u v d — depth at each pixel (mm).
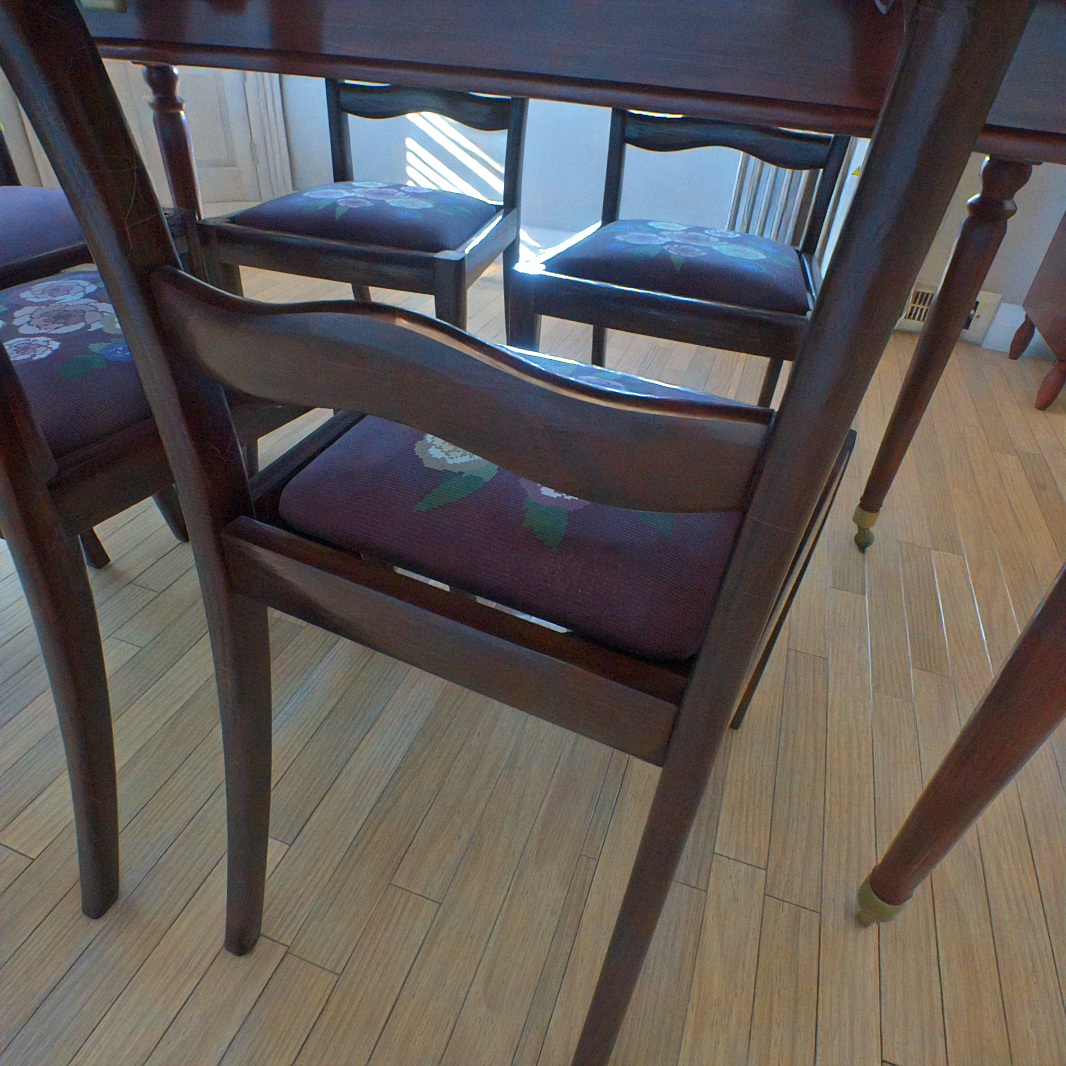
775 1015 631
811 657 1001
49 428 517
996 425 1658
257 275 2169
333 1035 596
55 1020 588
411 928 672
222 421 426
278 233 1008
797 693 945
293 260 1014
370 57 343
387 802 778
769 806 805
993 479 1448
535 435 286
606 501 298
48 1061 564
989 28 151
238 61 362
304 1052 585
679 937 682
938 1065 606
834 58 285
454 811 774
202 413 410
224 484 442
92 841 620
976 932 701
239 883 607
